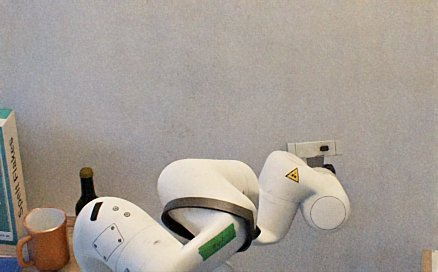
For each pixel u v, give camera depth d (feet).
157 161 7.629
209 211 5.140
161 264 4.949
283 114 7.321
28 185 7.872
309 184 5.972
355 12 6.909
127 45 7.235
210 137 7.481
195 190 5.192
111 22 7.171
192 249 4.998
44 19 7.227
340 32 6.987
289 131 7.376
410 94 7.126
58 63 7.369
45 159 7.747
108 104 7.466
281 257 7.871
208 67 7.231
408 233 7.630
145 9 7.094
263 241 5.912
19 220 7.634
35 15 7.222
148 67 7.291
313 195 5.996
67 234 7.409
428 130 7.231
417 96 7.126
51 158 7.736
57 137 7.647
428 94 7.108
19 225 7.641
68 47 7.301
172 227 5.318
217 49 7.160
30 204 7.949
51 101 7.516
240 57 7.165
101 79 7.382
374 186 7.489
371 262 7.787
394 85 7.111
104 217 5.100
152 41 7.196
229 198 5.158
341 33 6.989
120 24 7.169
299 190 5.976
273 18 7.003
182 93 7.349
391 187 7.474
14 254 7.591
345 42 7.014
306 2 6.921
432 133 7.238
